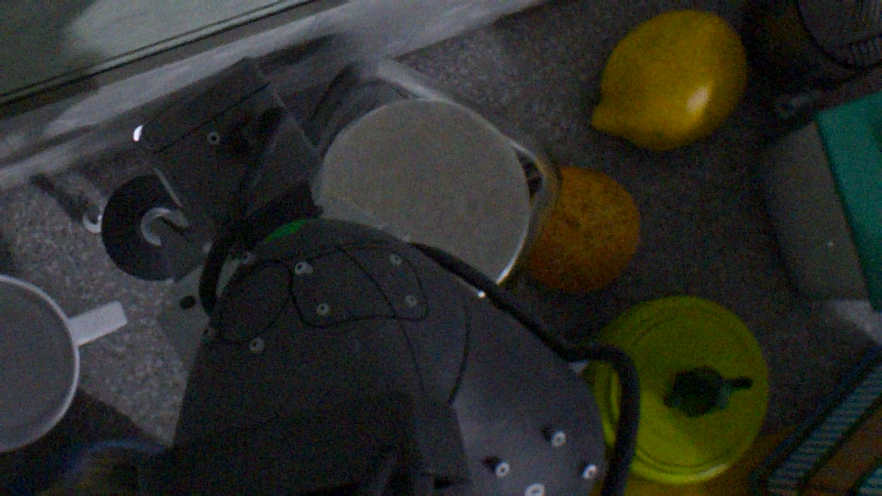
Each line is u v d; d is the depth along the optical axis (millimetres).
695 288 765
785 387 750
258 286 352
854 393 716
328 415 300
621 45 758
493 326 356
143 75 587
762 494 718
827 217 693
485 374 344
